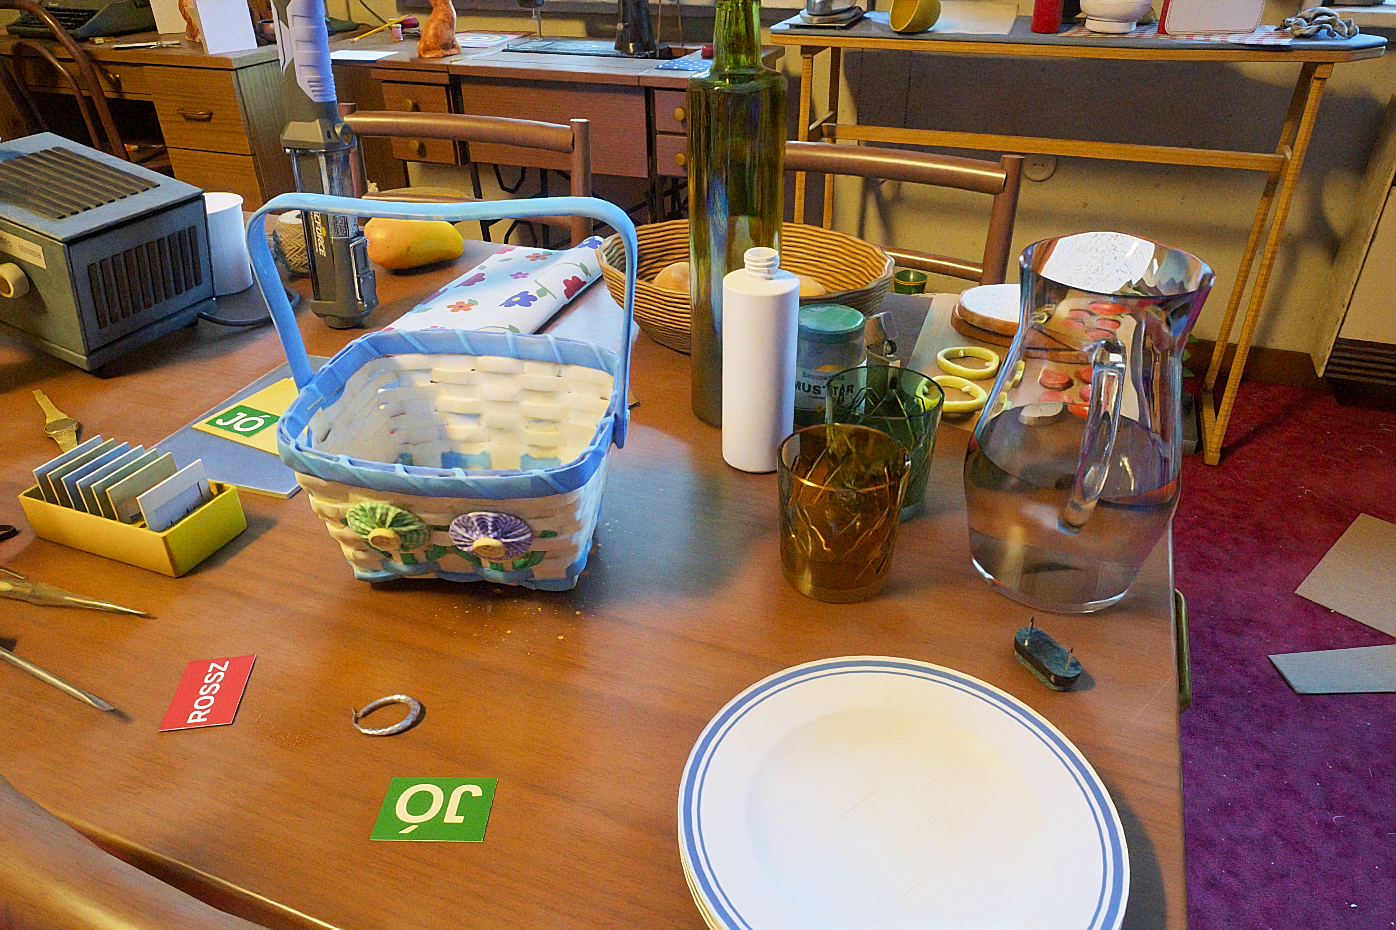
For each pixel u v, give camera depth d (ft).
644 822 1.478
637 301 2.800
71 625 1.889
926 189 8.441
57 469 2.053
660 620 1.877
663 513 2.192
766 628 1.853
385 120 4.172
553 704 1.691
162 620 1.898
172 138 8.627
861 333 2.337
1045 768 1.451
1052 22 6.221
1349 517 6.442
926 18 6.255
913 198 8.520
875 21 6.896
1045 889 1.288
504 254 3.677
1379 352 7.025
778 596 1.935
